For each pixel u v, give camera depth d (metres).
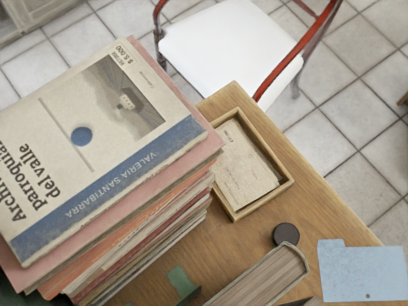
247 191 0.683
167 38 1.711
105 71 0.404
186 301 0.575
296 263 0.440
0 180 0.365
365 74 2.196
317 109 2.123
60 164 0.370
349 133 2.077
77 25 2.298
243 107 0.752
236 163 0.701
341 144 2.056
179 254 0.661
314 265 0.656
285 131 2.079
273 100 1.650
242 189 0.684
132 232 0.447
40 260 0.351
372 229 1.909
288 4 2.353
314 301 0.448
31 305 0.421
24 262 0.341
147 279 0.647
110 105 0.391
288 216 0.683
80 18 2.314
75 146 0.377
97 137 0.380
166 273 0.650
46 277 0.366
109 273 0.491
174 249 0.664
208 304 0.424
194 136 0.380
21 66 2.205
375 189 1.976
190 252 0.662
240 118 0.731
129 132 0.381
